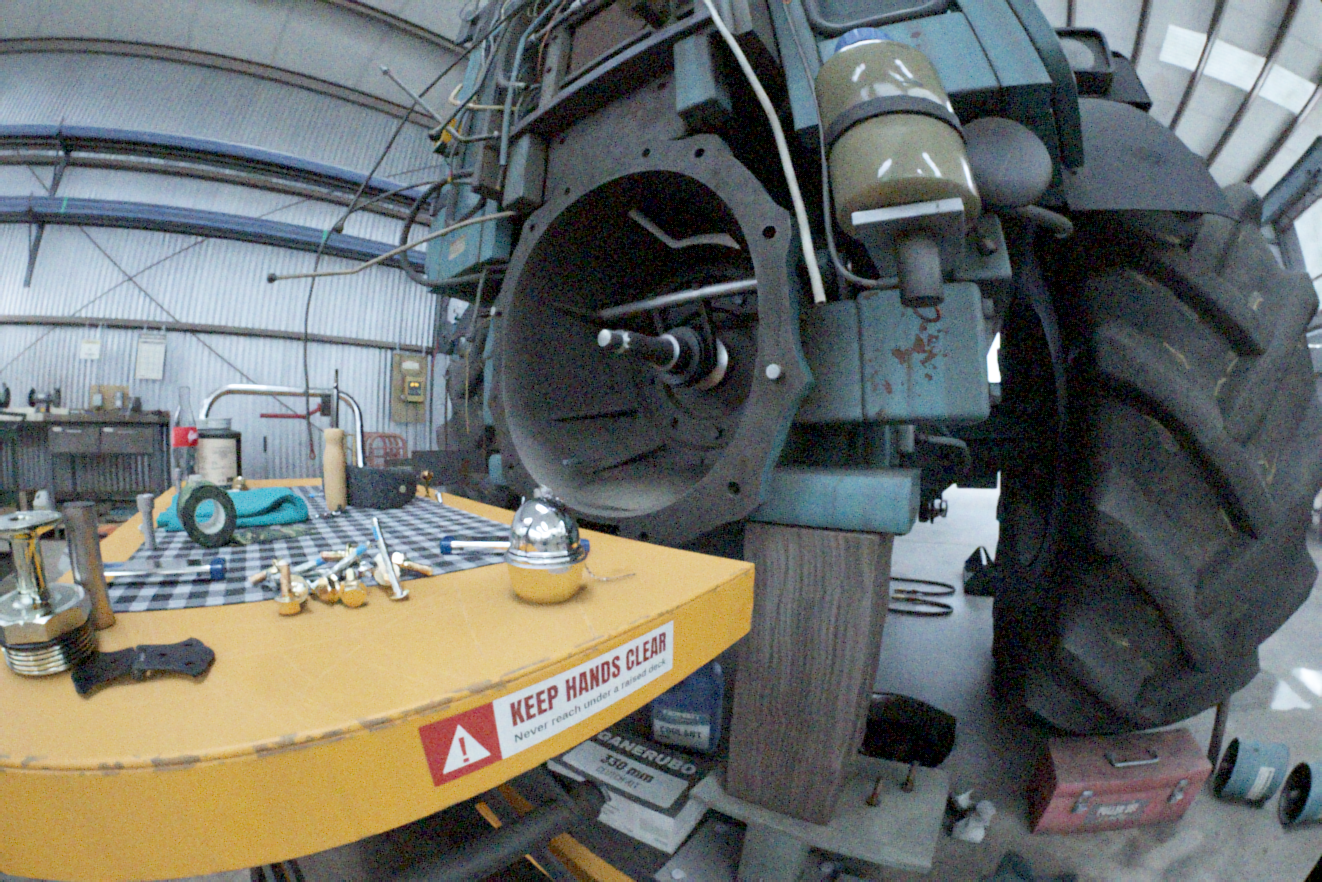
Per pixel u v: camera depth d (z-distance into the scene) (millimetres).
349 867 443
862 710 489
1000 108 286
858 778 508
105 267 1733
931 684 1181
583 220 678
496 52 652
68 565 624
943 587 2075
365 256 3886
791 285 434
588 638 204
